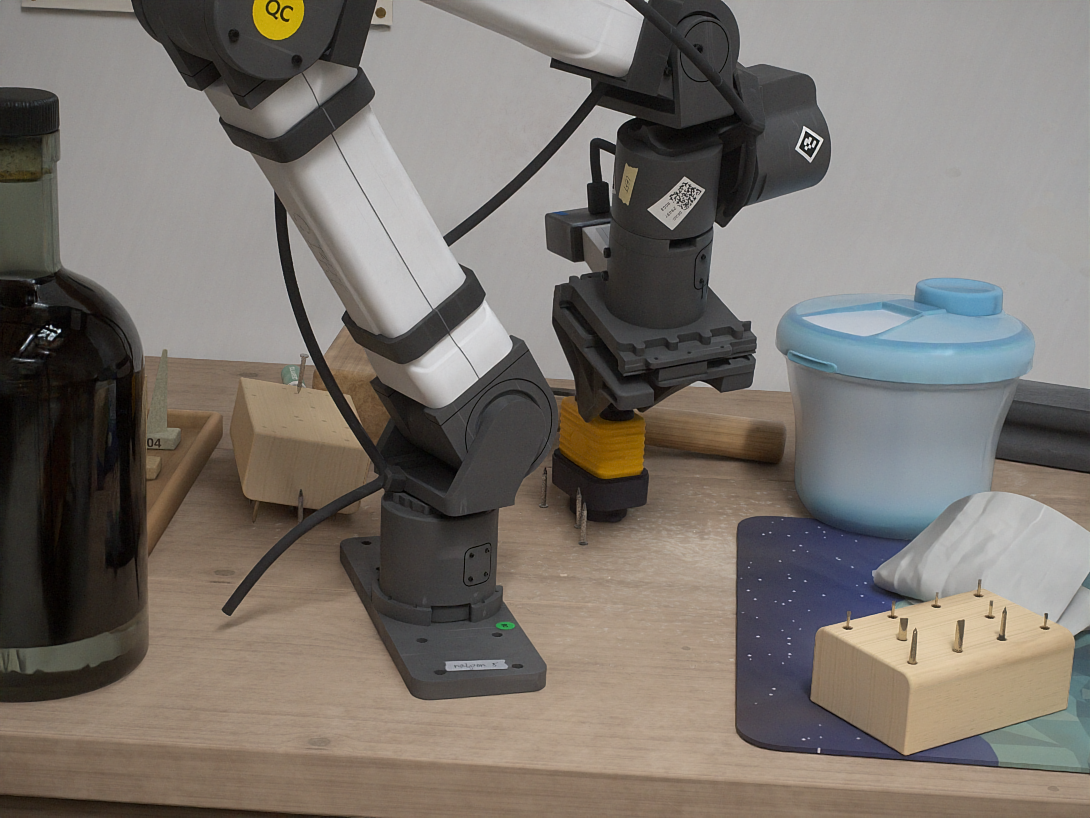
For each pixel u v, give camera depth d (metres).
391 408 1.205
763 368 1.653
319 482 1.343
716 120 1.231
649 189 1.211
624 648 1.202
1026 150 1.595
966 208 1.609
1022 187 1.603
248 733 1.089
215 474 1.434
